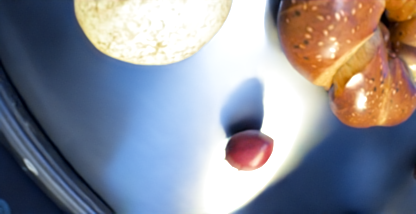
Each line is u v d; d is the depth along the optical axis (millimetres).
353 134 130
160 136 129
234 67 110
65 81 113
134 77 112
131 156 137
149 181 147
